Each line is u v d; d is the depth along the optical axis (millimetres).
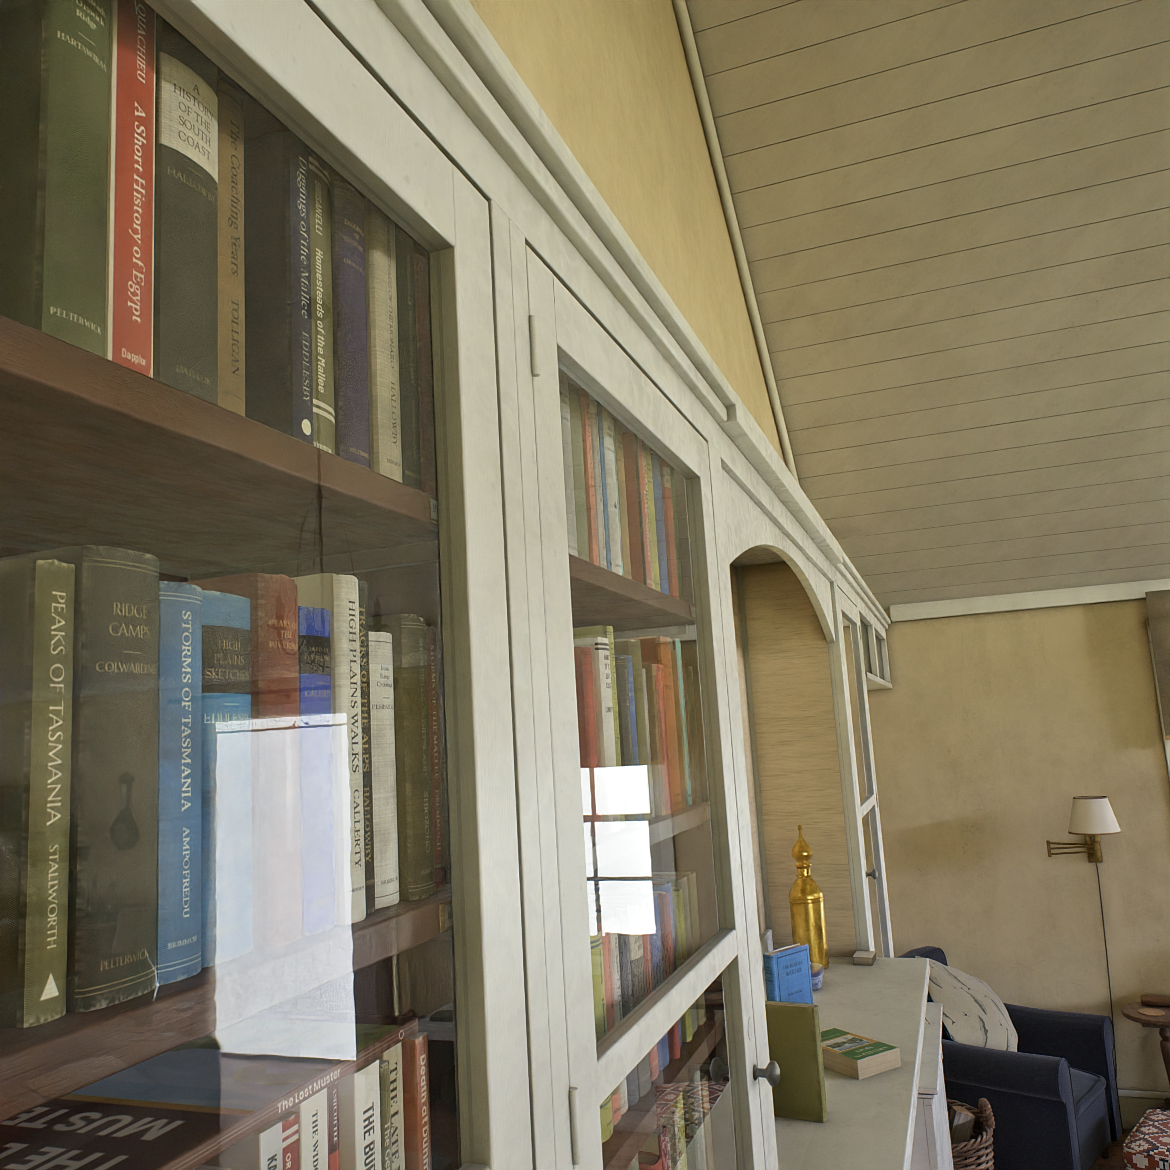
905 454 4208
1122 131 3126
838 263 3607
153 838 424
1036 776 4622
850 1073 1768
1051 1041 4174
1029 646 4701
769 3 3010
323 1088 513
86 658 405
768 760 2809
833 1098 1671
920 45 3033
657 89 2695
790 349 3911
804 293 3718
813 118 3242
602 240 948
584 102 2028
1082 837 4525
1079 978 4460
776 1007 1626
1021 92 3087
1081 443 4028
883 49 3057
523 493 733
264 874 493
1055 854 4458
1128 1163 3523
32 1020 368
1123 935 4420
